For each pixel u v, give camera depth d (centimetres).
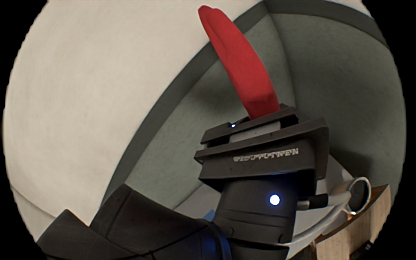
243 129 8.9
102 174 30.4
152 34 19.4
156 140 33.9
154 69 24.0
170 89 27.5
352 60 12.1
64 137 18.8
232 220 5.3
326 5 7.0
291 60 37.4
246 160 7.3
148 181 41.2
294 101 58.8
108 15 12.2
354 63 12.0
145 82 24.6
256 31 27.9
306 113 57.4
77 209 30.5
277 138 6.2
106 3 9.9
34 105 8.7
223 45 12.1
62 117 16.7
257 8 22.6
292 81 48.0
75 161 23.3
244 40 9.8
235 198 6.2
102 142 26.1
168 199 53.6
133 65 21.3
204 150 10.6
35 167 12.0
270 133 6.8
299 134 5.3
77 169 24.6
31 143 9.9
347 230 10.0
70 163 22.4
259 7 22.5
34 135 10.7
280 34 30.3
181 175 47.4
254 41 29.7
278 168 5.4
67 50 10.7
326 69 24.7
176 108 31.7
